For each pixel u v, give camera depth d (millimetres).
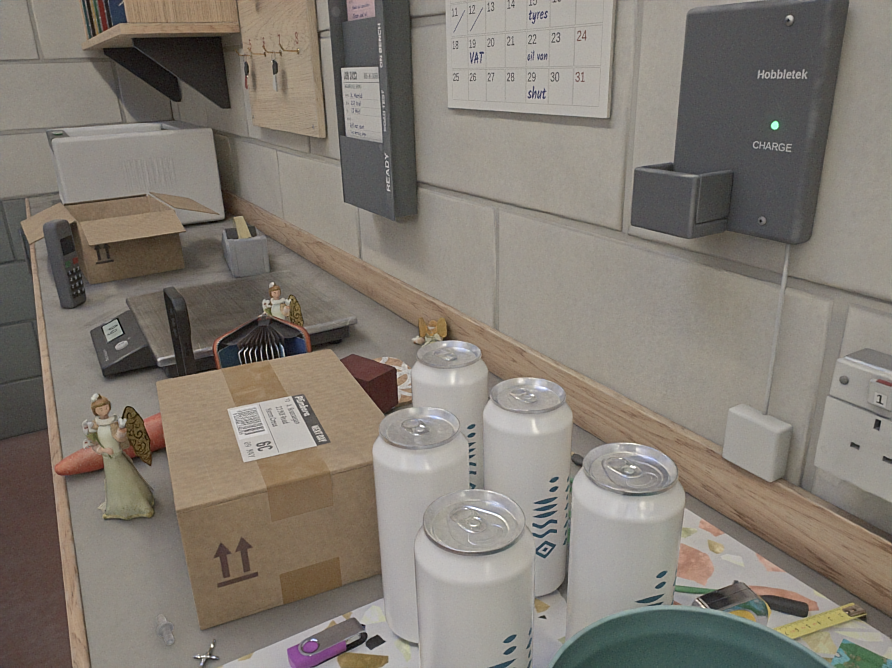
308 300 1124
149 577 584
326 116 1310
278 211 1704
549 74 731
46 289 1388
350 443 564
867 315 500
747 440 587
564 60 706
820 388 547
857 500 536
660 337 682
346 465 533
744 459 594
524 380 533
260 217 1791
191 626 531
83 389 939
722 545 595
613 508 394
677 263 644
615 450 438
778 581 552
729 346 612
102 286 1394
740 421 589
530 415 486
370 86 1016
